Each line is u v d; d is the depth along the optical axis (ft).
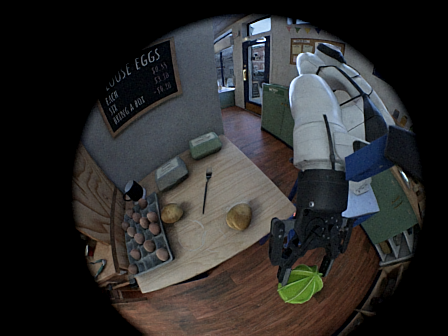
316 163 0.400
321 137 0.345
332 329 1.098
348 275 2.441
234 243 1.115
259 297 2.532
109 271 0.399
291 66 3.422
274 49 2.972
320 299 2.187
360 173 0.221
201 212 1.296
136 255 0.781
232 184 1.497
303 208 0.426
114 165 1.030
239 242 1.121
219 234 1.164
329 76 0.442
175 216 1.108
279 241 0.423
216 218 1.260
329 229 0.413
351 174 0.256
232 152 1.831
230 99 9.323
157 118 1.199
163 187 1.347
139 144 1.249
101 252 0.487
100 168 0.771
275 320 1.965
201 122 1.774
